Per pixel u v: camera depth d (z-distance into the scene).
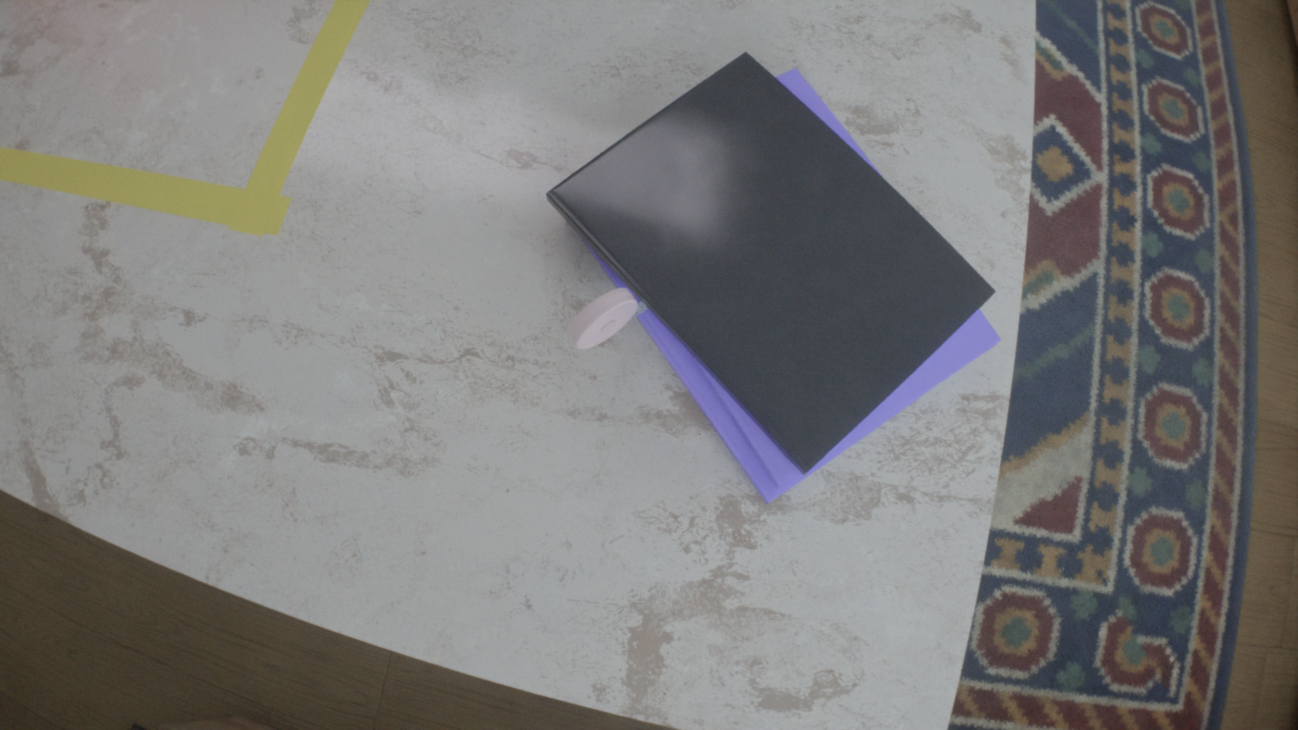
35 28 0.684
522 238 0.608
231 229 0.613
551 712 1.205
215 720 1.052
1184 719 1.169
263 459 0.564
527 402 0.575
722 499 0.556
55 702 1.184
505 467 0.563
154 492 0.556
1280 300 1.383
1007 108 0.640
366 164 0.627
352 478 0.560
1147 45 1.537
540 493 0.558
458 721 1.200
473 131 0.633
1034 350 1.352
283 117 0.640
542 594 0.539
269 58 0.658
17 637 1.214
